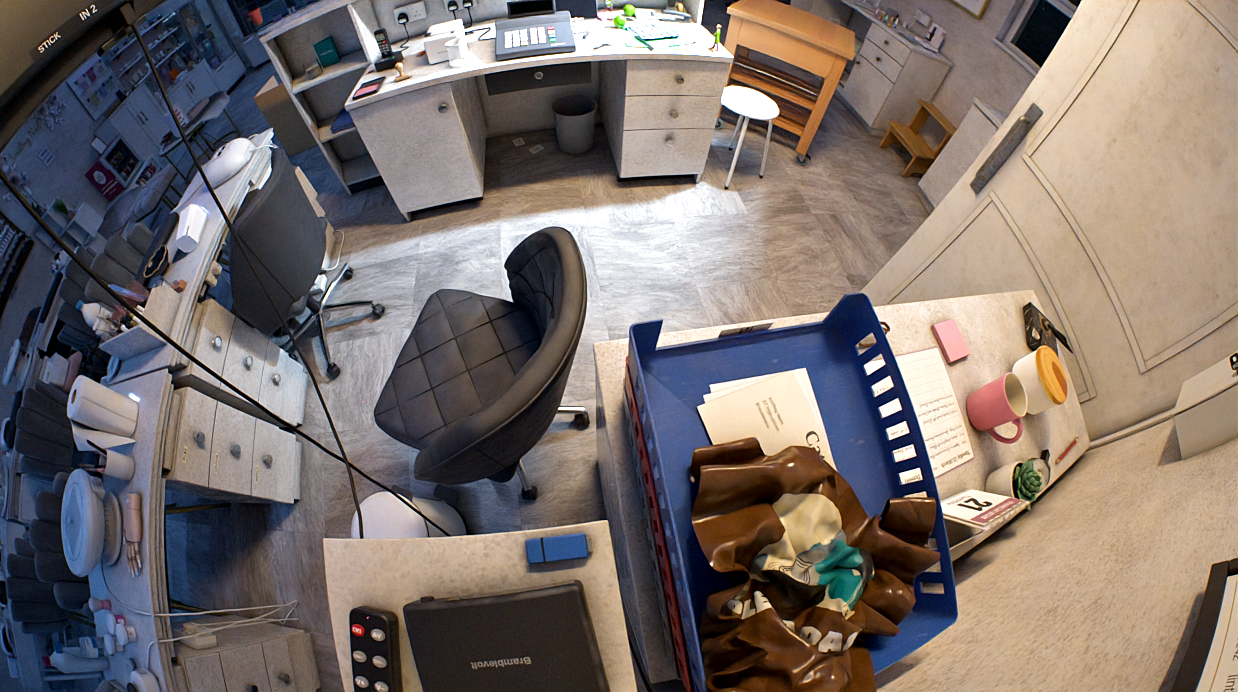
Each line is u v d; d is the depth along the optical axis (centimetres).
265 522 118.8
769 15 136.5
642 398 30.5
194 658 46.0
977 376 50.7
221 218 87.7
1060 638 11.5
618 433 47.8
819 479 27.9
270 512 120.8
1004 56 106.0
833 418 34.6
